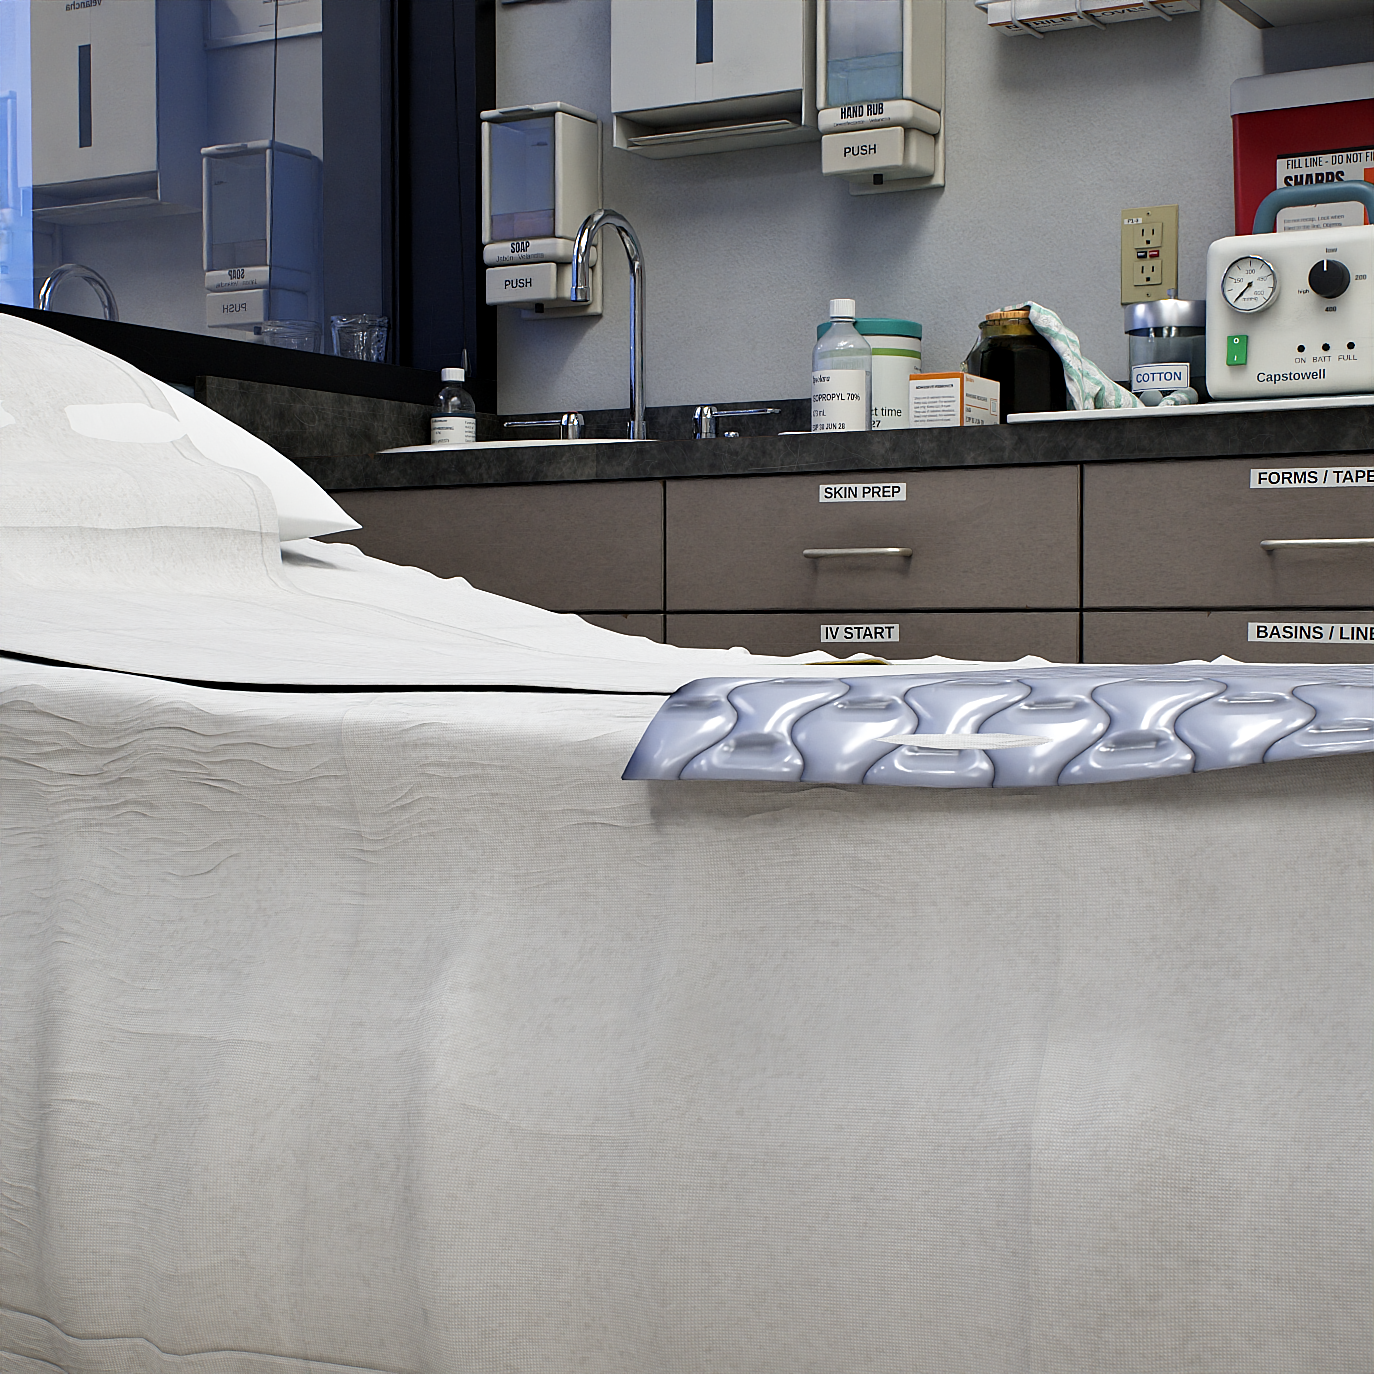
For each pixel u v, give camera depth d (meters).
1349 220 2.649
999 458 2.328
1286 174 2.682
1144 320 2.763
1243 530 2.213
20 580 1.540
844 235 3.096
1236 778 0.838
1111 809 0.856
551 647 1.810
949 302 3.024
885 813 0.894
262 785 1.030
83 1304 1.000
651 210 3.240
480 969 0.959
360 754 1.000
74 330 2.669
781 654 2.457
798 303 3.131
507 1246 0.911
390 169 3.370
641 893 0.946
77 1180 1.004
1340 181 2.523
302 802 1.022
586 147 3.237
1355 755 0.822
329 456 2.739
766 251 3.153
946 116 3.021
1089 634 2.290
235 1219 0.970
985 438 2.335
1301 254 2.446
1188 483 2.238
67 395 1.758
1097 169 2.923
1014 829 0.872
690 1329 0.872
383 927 0.999
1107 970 0.849
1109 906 0.855
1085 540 2.290
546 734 0.962
